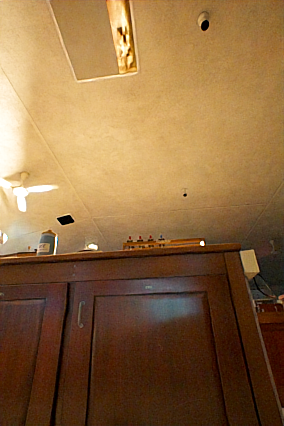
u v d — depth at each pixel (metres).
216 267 0.919
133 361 0.791
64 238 5.545
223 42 2.187
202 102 2.709
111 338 0.834
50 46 2.188
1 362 0.845
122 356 0.802
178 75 2.436
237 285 0.874
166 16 2.010
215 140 3.211
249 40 2.180
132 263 0.972
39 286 0.964
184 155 3.453
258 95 2.648
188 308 0.847
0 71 2.372
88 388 0.776
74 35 2.110
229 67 2.379
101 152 3.372
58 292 0.941
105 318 0.869
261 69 2.405
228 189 4.212
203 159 3.532
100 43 2.166
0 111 2.709
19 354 0.849
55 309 0.910
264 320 2.763
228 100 2.693
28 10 1.967
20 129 2.950
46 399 0.775
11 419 0.763
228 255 0.932
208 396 0.722
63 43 2.159
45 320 0.895
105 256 0.984
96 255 0.990
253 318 0.815
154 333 0.823
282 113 2.859
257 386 0.728
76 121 2.905
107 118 2.876
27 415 0.762
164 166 3.655
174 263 0.949
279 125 3.012
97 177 3.861
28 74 2.403
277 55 2.298
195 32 2.113
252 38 2.168
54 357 0.830
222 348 0.776
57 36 2.121
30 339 0.869
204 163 3.609
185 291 0.879
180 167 3.681
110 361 0.800
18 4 1.937
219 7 1.971
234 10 1.991
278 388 2.478
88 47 2.193
